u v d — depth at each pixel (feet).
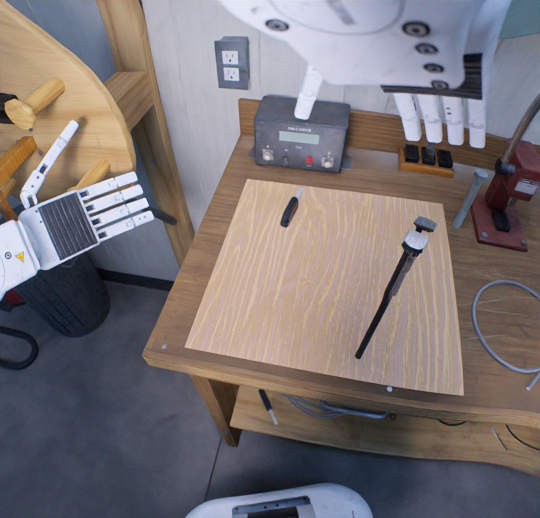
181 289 2.052
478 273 2.102
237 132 3.106
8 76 1.494
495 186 2.282
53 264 1.389
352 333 1.866
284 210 2.305
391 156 2.815
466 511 3.640
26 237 1.194
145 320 5.275
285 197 2.519
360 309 1.954
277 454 4.152
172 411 4.467
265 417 3.461
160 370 4.802
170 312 1.959
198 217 4.091
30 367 4.771
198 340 1.849
